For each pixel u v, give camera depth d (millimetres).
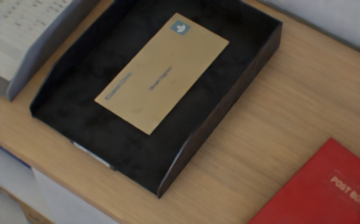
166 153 1138
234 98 1175
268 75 1220
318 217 1060
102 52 1243
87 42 1215
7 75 1221
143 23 1274
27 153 1152
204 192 1111
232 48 1241
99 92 1200
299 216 1062
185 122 1167
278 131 1163
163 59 1228
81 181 1125
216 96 1191
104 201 1106
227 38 1252
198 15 1280
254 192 1109
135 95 1192
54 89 1199
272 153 1143
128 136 1156
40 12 1291
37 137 1168
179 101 1188
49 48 1233
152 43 1247
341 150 1117
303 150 1144
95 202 1108
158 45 1244
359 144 1147
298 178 1094
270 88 1207
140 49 1244
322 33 1289
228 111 1183
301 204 1072
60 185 1152
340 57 1237
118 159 1135
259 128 1167
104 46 1250
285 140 1155
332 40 1256
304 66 1228
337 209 1065
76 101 1192
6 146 1174
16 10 1296
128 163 1130
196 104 1184
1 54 1244
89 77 1217
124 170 1124
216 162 1137
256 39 1250
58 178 1130
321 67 1227
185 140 1150
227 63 1225
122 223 1106
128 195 1111
